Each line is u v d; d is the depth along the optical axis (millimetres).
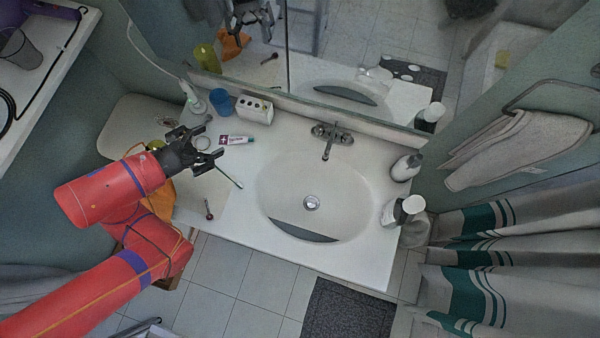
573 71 579
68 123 1191
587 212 774
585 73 575
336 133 1018
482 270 1125
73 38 833
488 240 1162
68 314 472
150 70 1181
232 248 1807
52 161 1174
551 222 882
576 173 892
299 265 1771
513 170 833
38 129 1080
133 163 617
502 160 776
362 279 930
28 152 1071
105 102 1342
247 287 1743
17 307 1049
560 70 586
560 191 929
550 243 852
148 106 1368
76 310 482
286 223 1014
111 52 1143
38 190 1154
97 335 1691
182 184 1030
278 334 1670
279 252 959
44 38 835
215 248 1809
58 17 825
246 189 1020
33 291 1066
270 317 1695
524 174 1005
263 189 1083
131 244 646
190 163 694
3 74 805
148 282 608
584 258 833
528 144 696
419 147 1027
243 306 1714
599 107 641
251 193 1015
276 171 1107
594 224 778
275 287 1739
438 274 1424
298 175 1146
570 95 636
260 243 968
